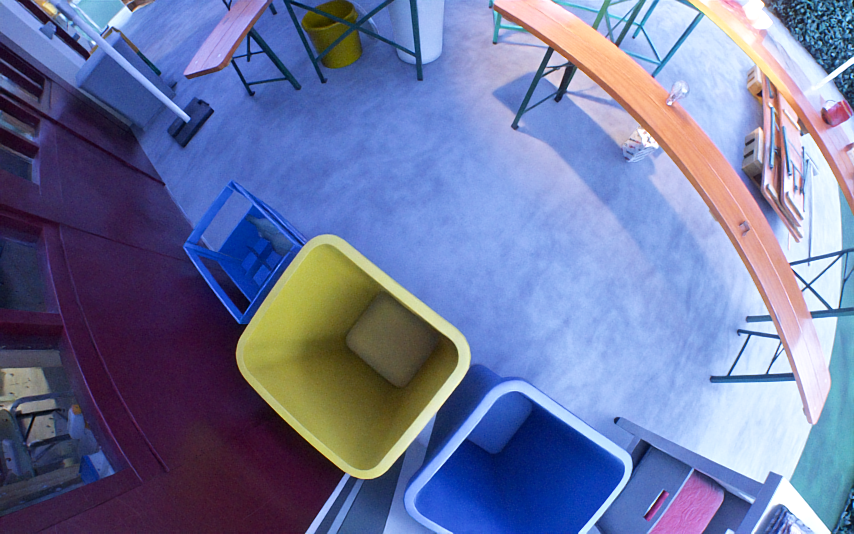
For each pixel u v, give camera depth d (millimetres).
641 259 1067
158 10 1626
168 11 1580
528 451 796
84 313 275
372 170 1129
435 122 1170
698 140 654
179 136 1155
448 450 447
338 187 1117
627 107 680
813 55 1711
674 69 1297
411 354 1002
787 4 1519
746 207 617
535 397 462
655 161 1153
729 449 901
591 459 548
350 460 456
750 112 1276
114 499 140
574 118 1184
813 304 1021
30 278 401
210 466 302
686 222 1100
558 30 720
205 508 235
